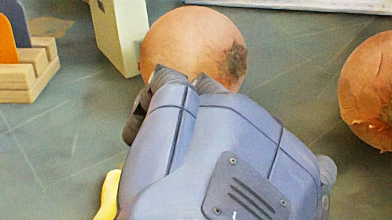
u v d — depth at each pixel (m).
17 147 0.678
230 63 0.649
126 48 0.738
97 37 0.795
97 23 0.781
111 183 0.603
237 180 0.347
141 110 0.432
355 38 0.762
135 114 0.435
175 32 0.644
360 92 0.581
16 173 0.648
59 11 0.882
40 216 0.601
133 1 0.724
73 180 0.632
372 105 0.578
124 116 0.698
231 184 0.344
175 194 0.331
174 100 0.370
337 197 0.581
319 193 0.391
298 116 0.669
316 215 0.421
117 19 0.725
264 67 0.738
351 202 0.575
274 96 0.697
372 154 0.617
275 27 0.798
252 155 0.364
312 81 0.710
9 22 0.720
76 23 0.853
